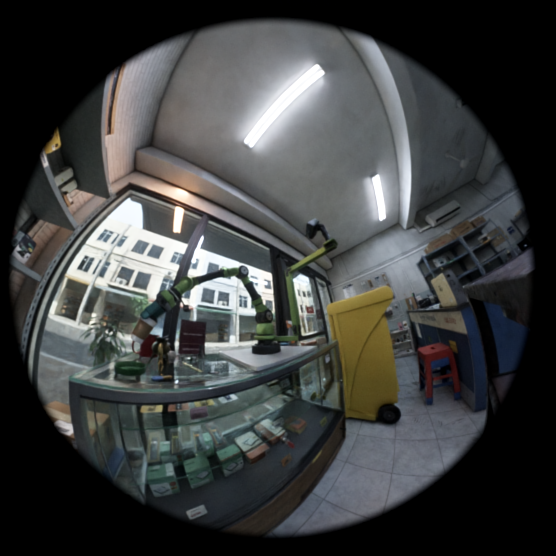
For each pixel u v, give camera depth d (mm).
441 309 438
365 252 2491
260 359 407
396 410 314
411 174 694
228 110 480
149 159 543
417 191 868
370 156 845
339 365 627
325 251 482
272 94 372
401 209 1441
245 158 1017
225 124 611
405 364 949
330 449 243
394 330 1576
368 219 1905
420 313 925
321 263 2969
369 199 1485
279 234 1978
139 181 599
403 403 388
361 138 671
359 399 587
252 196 1540
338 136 725
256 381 261
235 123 622
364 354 742
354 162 986
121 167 367
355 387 668
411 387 498
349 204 1647
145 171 629
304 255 2604
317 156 1002
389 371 526
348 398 649
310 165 1124
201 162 944
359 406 552
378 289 796
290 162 1100
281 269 1579
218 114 496
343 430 367
